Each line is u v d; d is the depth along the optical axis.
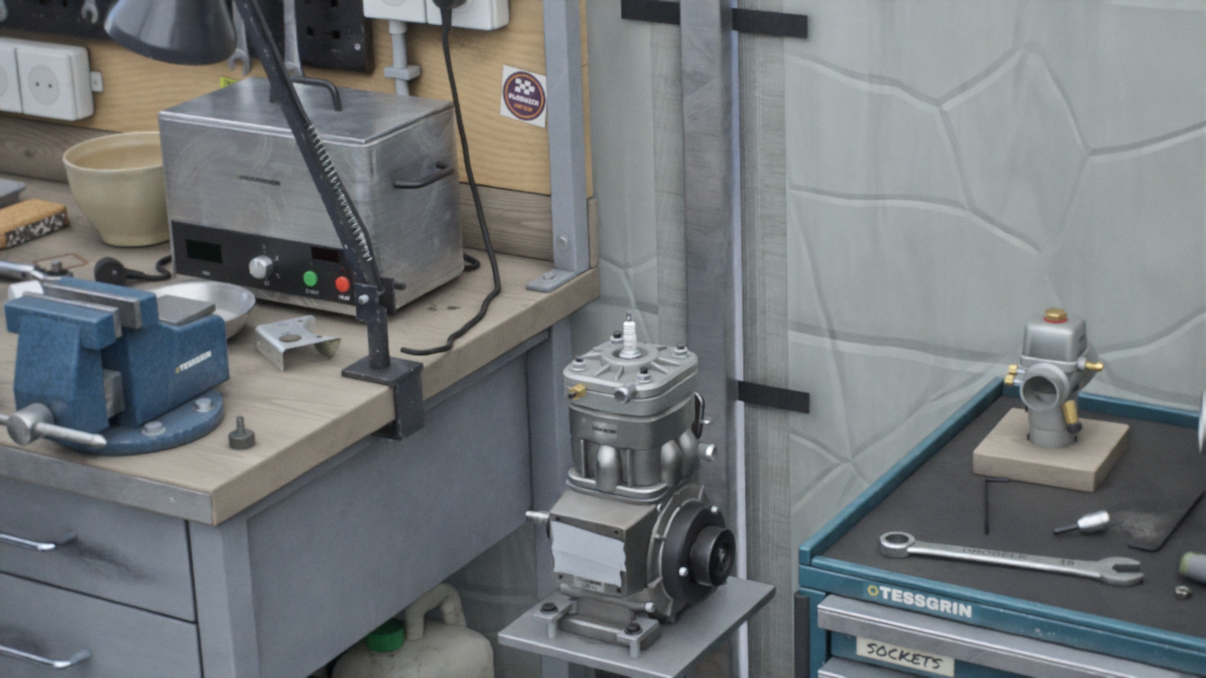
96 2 3.072
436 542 2.775
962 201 2.656
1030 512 2.313
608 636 2.454
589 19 2.826
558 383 2.875
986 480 2.377
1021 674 2.154
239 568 2.401
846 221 2.731
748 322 2.833
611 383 2.382
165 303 2.483
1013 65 2.589
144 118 3.118
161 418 2.419
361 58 2.889
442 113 2.719
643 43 2.788
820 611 2.210
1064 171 2.612
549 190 2.836
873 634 2.188
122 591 2.463
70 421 2.318
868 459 2.816
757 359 2.848
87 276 2.876
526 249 2.881
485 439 2.832
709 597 2.544
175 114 2.733
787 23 2.677
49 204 3.050
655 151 2.823
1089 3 2.521
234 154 2.699
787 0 2.681
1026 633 2.134
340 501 2.601
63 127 3.197
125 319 2.346
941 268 2.694
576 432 2.428
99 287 2.379
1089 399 2.535
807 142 2.725
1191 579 2.161
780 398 2.837
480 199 2.892
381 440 2.650
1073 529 2.259
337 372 2.563
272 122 2.685
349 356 2.606
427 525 2.754
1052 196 2.627
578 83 2.757
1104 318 2.623
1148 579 2.176
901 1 2.625
